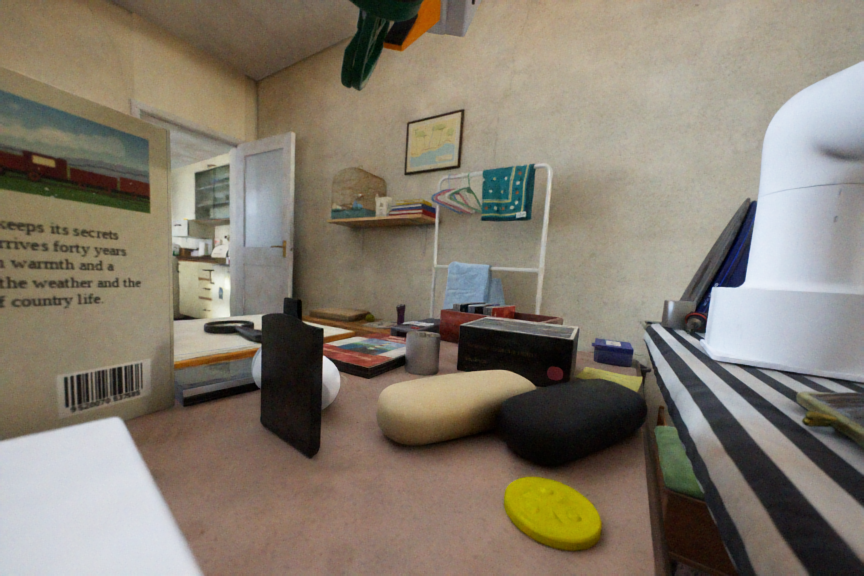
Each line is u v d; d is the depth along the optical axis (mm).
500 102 1962
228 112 3088
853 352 283
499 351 418
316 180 2881
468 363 440
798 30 1301
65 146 213
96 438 96
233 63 3019
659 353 398
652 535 171
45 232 208
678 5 1496
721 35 1423
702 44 1458
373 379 390
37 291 208
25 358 206
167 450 221
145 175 254
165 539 63
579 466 230
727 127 1427
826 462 141
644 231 1608
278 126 3134
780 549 101
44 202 207
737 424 177
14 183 195
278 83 3101
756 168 1385
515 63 1903
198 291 4241
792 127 317
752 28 1370
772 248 328
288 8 2339
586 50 1704
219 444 232
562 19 1758
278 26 2520
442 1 235
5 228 194
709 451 170
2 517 66
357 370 400
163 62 2642
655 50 1549
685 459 939
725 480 145
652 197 1584
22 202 199
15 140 194
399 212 2140
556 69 1786
